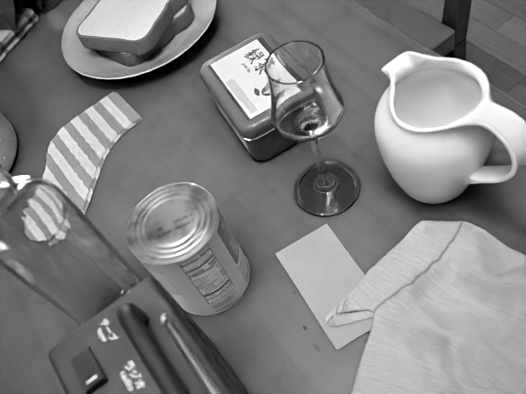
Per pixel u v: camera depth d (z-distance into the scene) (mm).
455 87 503
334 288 506
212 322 516
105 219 608
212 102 667
